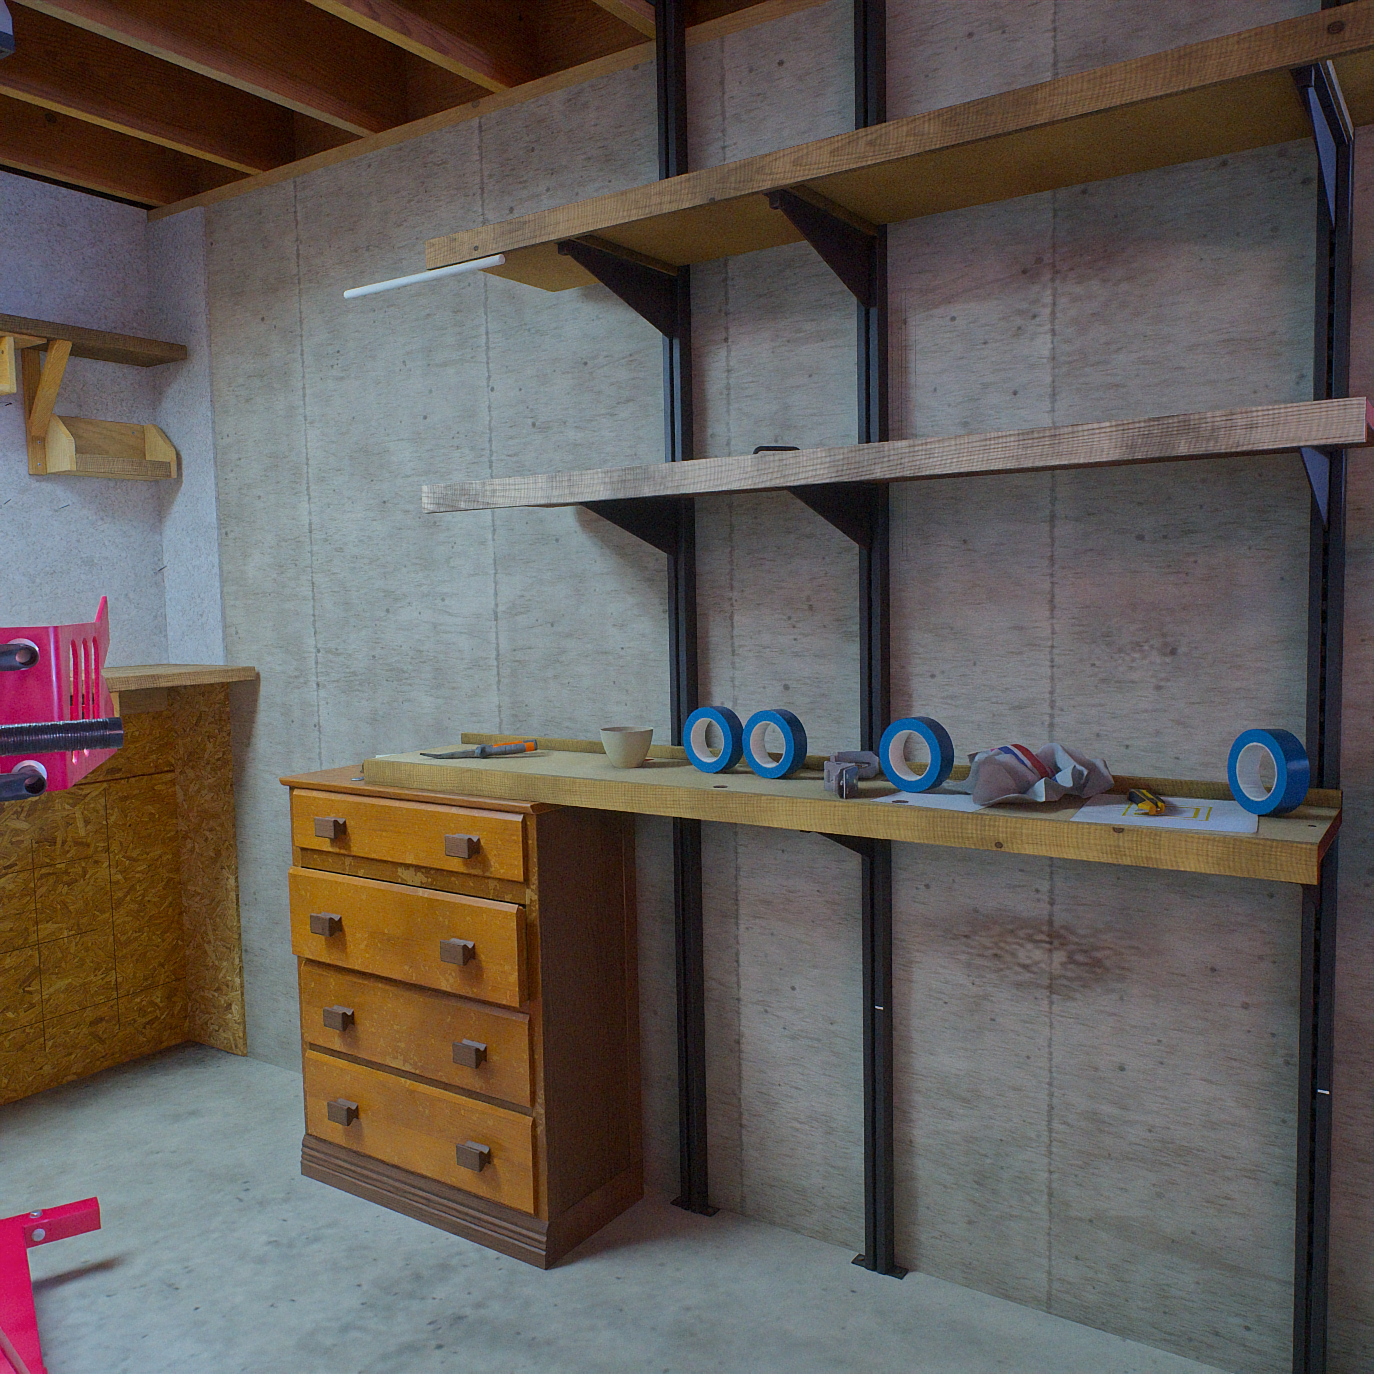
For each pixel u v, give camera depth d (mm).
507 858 2185
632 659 2433
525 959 2193
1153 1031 1910
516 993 2169
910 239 2034
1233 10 1734
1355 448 1691
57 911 3080
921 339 2037
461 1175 2319
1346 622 1714
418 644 2777
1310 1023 1741
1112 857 1592
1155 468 1842
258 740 3140
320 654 2974
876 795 1868
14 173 3051
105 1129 2840
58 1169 2644
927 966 2121
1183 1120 1894
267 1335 2030
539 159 2468
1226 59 1391
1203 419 1432
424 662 2771
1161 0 1787
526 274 2274
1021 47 1906
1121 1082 1945
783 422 2198
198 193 3263
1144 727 1881
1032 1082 2029
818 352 2147
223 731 3202
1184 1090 1890
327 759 2990
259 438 3042
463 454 2651
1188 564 1826
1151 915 1898
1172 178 1797
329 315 2860
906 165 1727
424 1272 2210
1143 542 1861
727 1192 2403
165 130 2740
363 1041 2451
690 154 2264
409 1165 2402
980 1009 2071
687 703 2314
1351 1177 1766
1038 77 1895
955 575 2036
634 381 2377
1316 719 1706
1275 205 1723
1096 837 1602
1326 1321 1787
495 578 2626
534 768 2238
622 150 2351
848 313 2109
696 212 1922
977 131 1560
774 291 2187
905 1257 2190
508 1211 2265
